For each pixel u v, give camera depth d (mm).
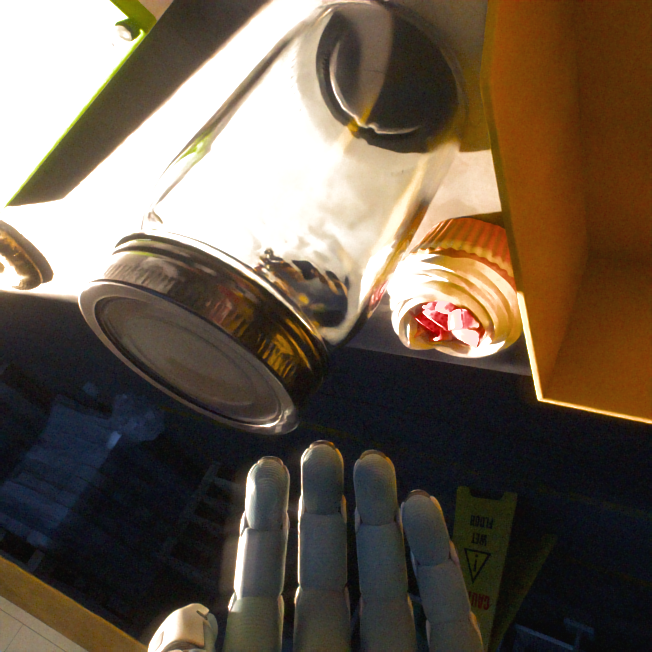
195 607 195
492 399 1985
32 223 514
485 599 2370
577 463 2064
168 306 147
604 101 209
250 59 269
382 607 184
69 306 3140
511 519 2431
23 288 611
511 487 2453
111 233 463
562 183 208
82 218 465
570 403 224
